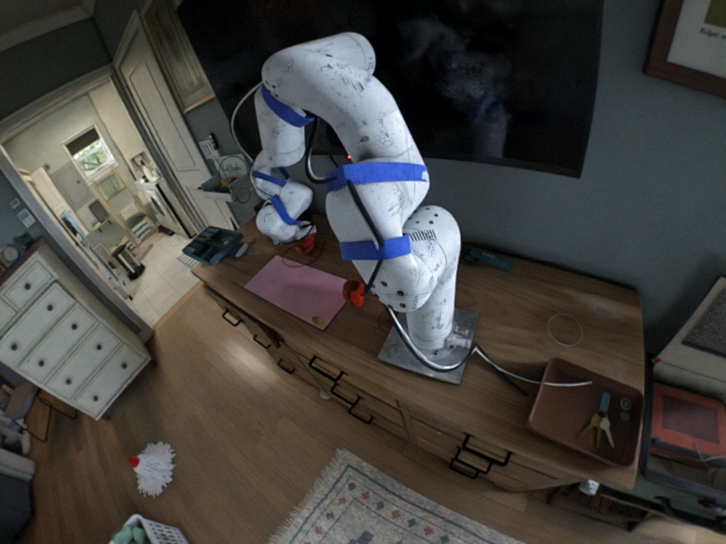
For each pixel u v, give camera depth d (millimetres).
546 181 533
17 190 985
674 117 267
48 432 1452
